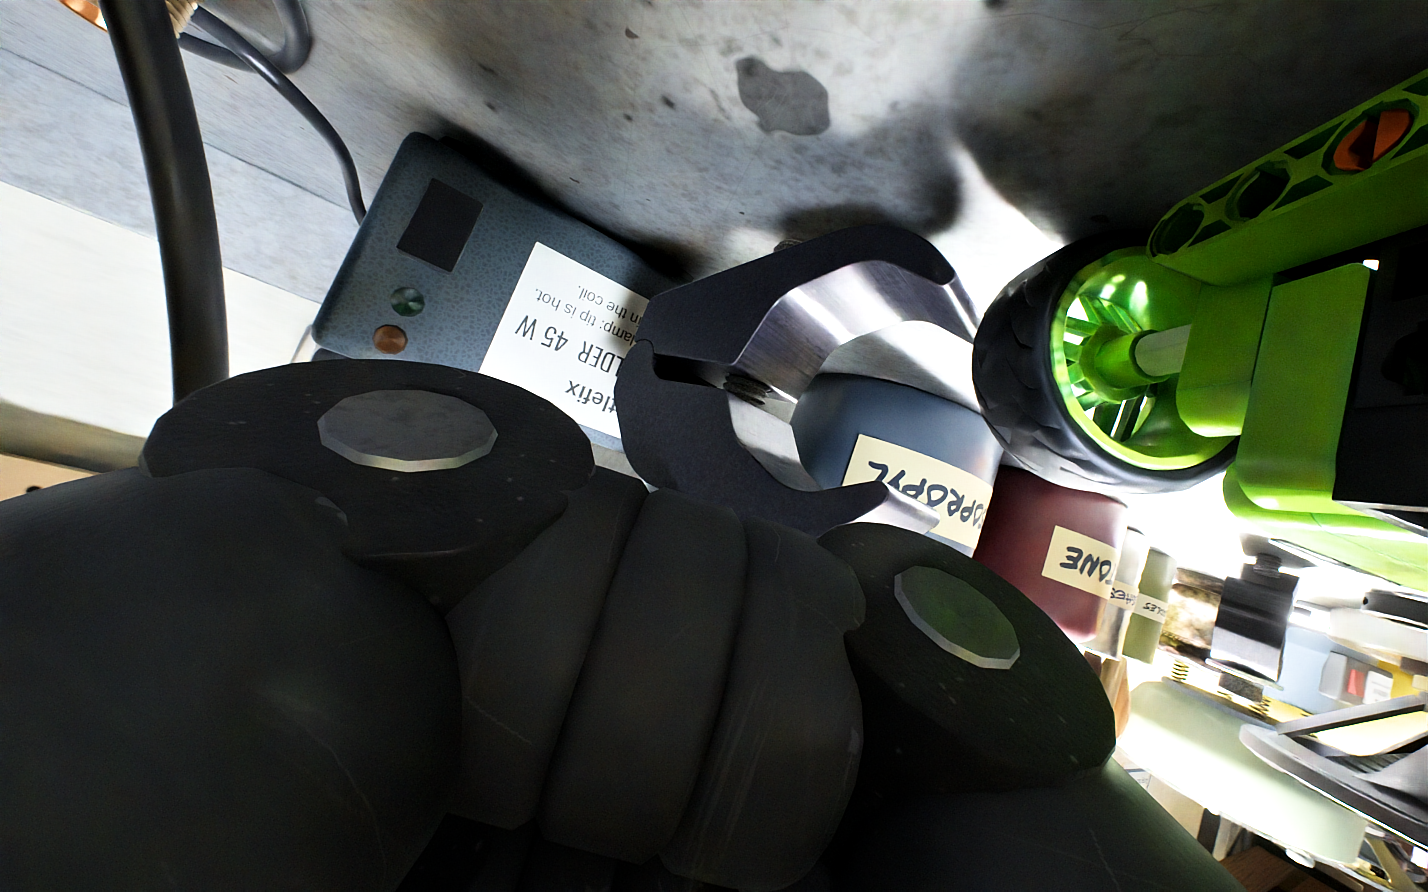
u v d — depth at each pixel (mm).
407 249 134
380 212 136
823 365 255
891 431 229
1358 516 54
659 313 145
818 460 243
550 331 161
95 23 87
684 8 78
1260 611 278
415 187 140
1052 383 79
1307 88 57
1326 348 53
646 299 177
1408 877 708
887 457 227
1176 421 90
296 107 142
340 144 161
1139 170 76
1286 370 56
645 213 156
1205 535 318
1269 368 58
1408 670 369
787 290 115
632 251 175
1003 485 325
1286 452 53
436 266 138
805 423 260
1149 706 692
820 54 77
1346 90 56
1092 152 76
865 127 89
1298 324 57
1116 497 305
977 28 65
